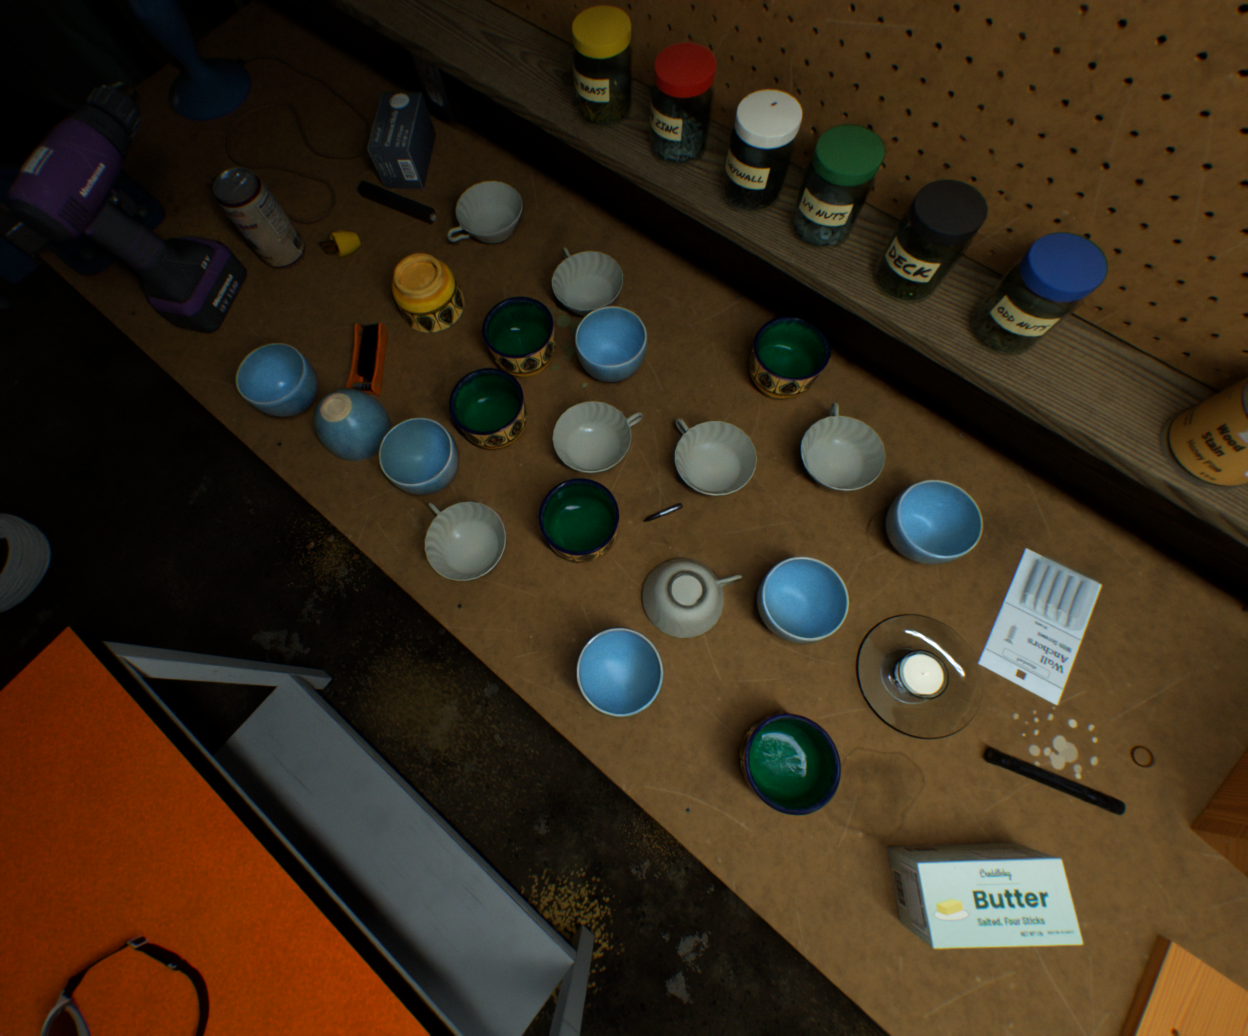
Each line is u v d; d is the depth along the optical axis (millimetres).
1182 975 524
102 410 1860
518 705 1510
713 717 627
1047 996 536
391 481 667
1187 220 423
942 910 506
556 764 1461
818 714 621
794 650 643
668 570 642
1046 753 597
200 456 1789
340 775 1265
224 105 944
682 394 747
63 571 1699
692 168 610
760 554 678
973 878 511
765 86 556
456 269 829
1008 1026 531
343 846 1222
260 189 745
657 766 615
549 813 1428
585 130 635
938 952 551
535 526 704
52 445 1831
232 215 747
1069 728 603
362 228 862
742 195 569
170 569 1681
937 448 705
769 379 687
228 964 703
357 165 901
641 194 788
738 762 612
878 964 551
